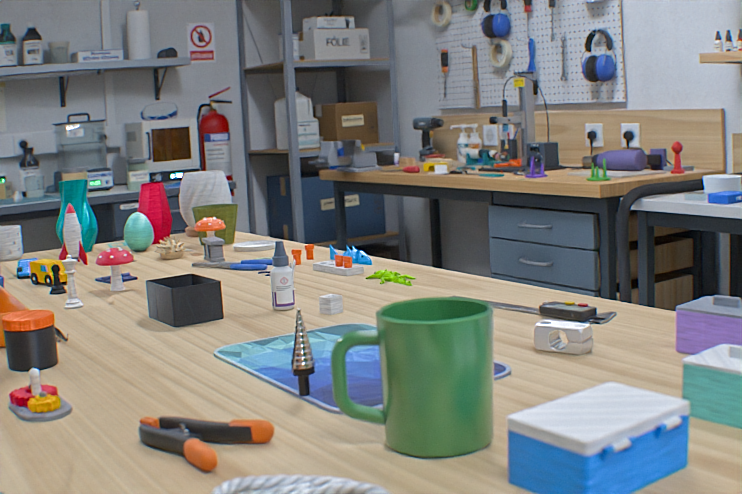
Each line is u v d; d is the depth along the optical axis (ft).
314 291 4.113
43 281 4.626
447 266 14.113
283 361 2.925
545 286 9.466
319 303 3.650
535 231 9.498
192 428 2.238
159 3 13.962
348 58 14.336
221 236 5.782
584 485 1.706
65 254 5.290
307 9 15.359
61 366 3.009
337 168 12.424
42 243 13.314
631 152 9.478
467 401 2.041
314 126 14.235
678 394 2.367
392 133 14.931
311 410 2.450
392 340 2.053
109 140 13.573
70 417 2.459
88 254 5.719
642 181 8.852
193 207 5.866
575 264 9.058
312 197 14.005
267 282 4.400
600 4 10.734
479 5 12.611
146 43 13.415
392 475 1.972
